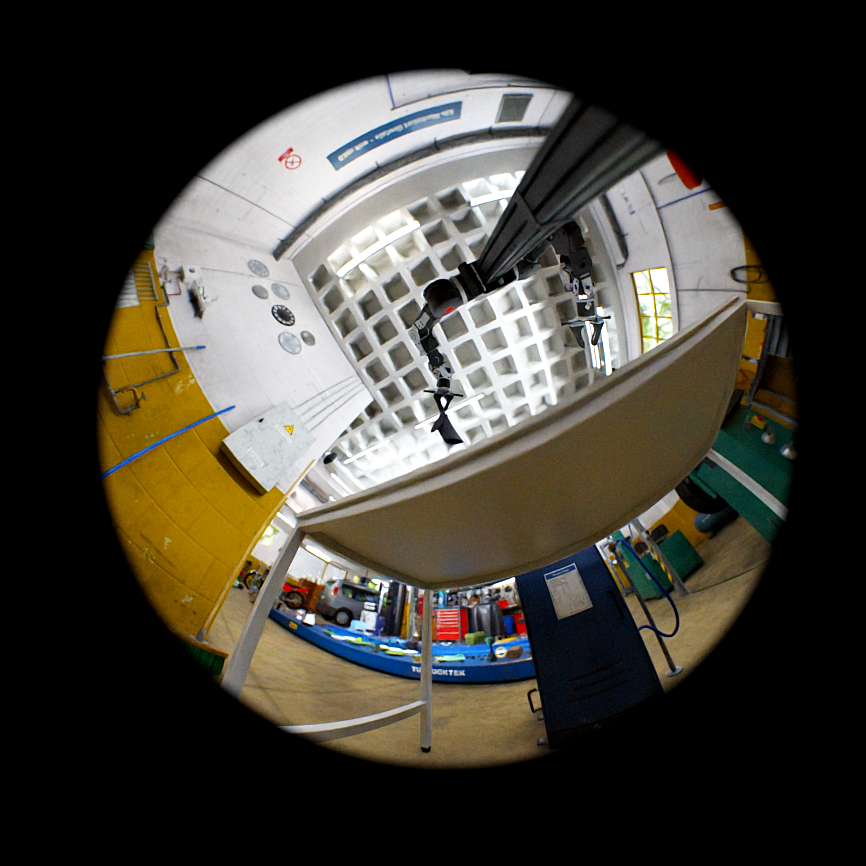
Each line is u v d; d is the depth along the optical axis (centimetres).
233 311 84.8
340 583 417.3
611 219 113.2
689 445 29.9
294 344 164.3
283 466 102.1
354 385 272.3
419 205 165.2
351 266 198.3
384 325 281.6
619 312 231.8
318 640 79.3
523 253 24.4
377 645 85.4
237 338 91.1
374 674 51.6
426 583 62.5
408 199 151.3
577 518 38.3
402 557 44.6
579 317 39.8
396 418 343.5
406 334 265.6
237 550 49.0
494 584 527.7
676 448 29.3
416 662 67.2
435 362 71.5
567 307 255.3
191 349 47.6
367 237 192.5
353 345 286.2
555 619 35.7
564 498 32.2
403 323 271.2
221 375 74.5
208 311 58.2
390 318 251.5
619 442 25.6
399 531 35.7
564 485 29.9
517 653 63.4
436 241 212.7
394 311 249.5
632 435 25.0
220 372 73.7
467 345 304.6
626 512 43.7
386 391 340.1
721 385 18.5
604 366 291.2
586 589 39.8
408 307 266.6
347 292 225.8
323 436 172.9
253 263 101.2
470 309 273.1
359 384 284.4
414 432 386.1
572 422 20.1
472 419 355.2
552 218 11.2
